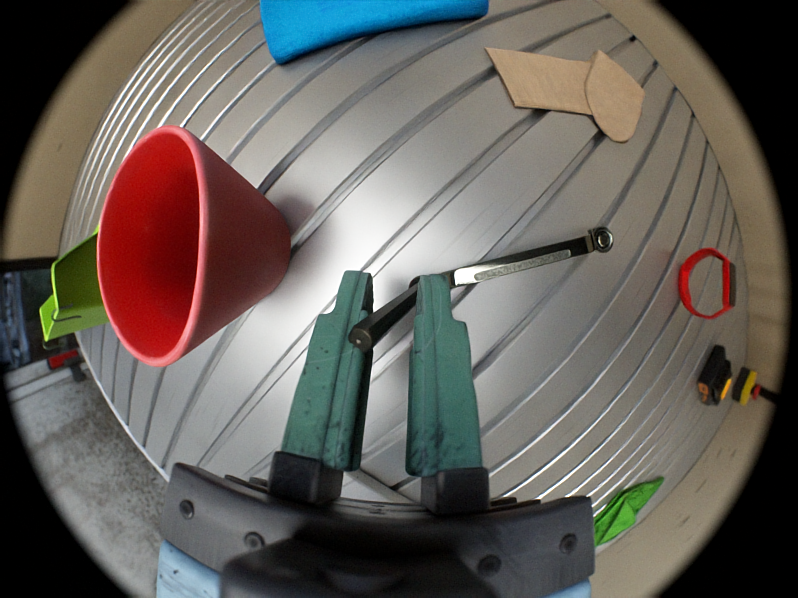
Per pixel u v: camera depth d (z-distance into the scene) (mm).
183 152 71
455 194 155
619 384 158
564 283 150
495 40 118
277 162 145
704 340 145
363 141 141
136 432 208
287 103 137
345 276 88
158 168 73
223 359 169
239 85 133
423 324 73
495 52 118
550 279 149
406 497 183
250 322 163
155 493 401
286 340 163
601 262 144
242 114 138
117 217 68
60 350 741
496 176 140
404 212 147
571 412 163
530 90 123
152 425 197
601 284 146
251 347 166
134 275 86
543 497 182
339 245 152
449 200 146
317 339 68
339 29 108
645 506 200
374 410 168
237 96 136
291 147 143
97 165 145
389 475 179
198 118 138
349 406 56
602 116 118
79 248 78
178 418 187
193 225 126
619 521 175
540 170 137
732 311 132
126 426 214
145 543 213
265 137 142
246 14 116
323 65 132
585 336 154
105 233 63
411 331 170
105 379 198
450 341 68
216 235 64
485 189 142
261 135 141
